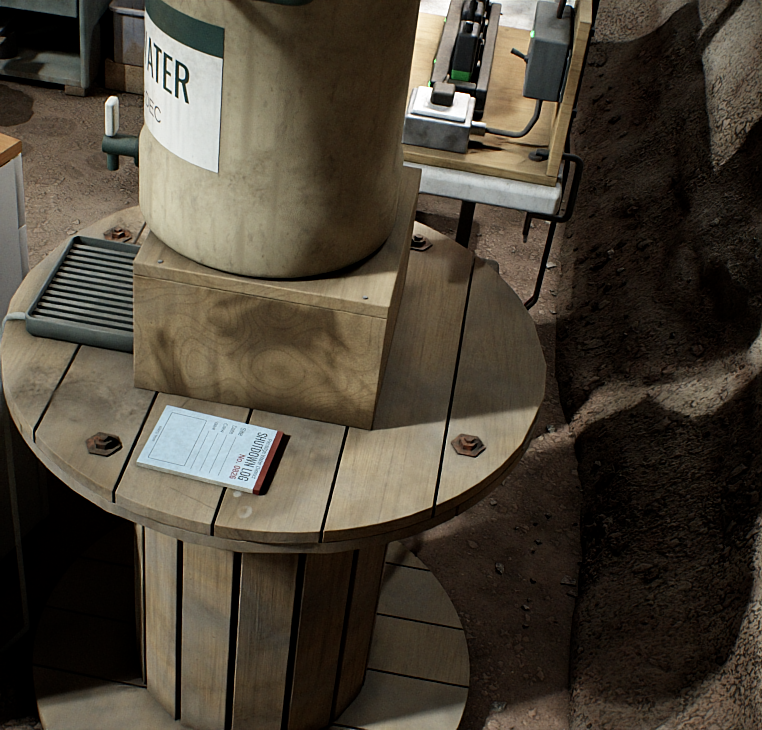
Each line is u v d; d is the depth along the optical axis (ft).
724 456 7.516
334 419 5.193
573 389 9.041
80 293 5.589
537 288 7.537
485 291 6.047
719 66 10.480
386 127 4.712
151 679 6.582
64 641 6.871
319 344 4.971
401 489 4.964
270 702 6.292
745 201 8.739
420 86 6.763
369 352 4.959
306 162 4.570
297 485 4.920
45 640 6.861
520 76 7.426
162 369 5.166
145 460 4.899
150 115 4.743
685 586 6.985
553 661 7.298
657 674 6.672
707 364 8.324
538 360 5.683
